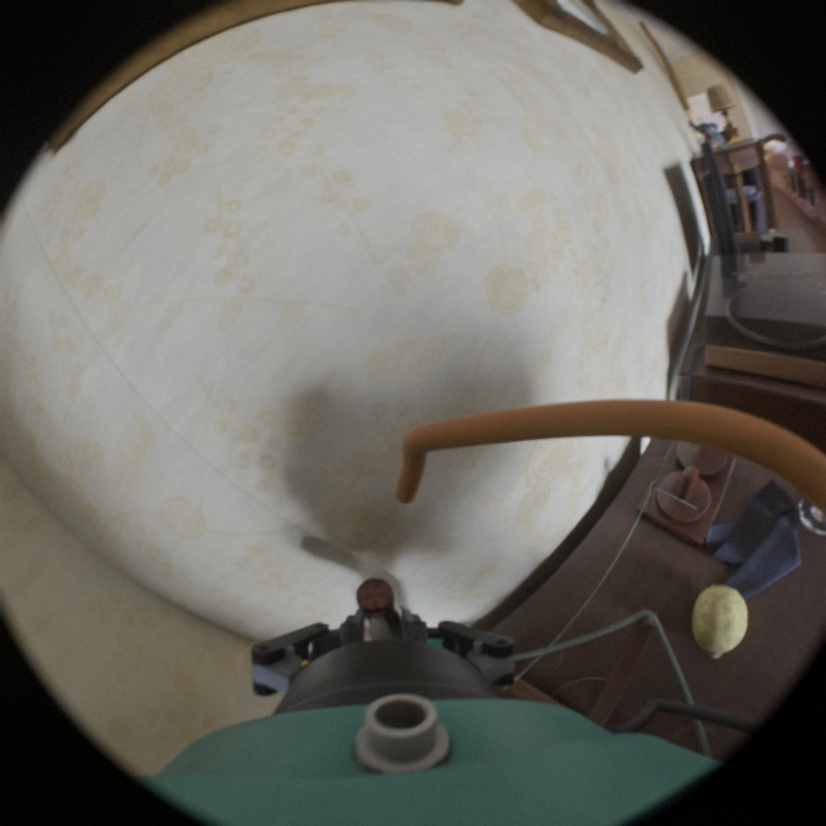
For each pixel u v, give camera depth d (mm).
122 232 63
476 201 159
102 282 67
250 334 132
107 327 80
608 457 361
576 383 263
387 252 150
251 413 145
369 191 130
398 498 65
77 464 80
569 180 184
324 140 102
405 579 245
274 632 200
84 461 84
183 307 106
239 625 179
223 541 155
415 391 187
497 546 292
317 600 209
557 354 237
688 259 417
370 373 171
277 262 125
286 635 82
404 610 149
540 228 188
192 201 83
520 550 322
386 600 125
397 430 191
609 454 360
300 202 116
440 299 174
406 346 175
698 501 205
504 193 164
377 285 155
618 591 239
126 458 106
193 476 135
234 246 109
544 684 197
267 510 166
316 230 127
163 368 110
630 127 196
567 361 247
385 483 200
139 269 81
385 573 231
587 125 165
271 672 54
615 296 261
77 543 77
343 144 108
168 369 112
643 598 204
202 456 136
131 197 56
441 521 237
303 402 158
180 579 142
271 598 187
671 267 348
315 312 145
